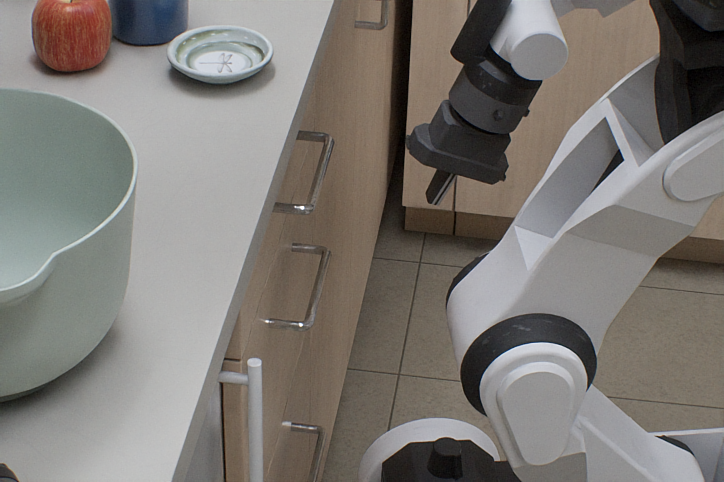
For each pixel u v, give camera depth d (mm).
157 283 1181
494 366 1607
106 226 988
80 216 1147
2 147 1141
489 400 1627
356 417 2439
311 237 1794
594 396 1797
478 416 2450
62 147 1130
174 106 1391
